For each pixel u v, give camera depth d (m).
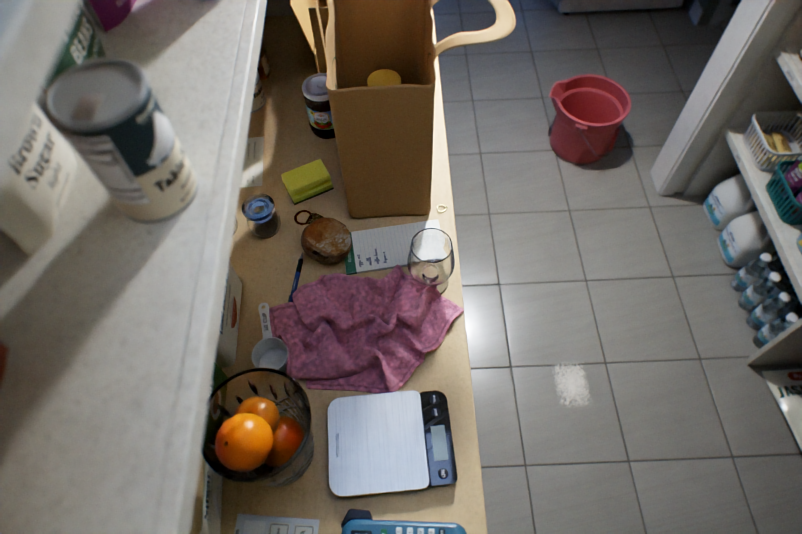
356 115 0.967
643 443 1.845
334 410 0.985
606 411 1.903
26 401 0.483
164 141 0.523
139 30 0.743
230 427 0.787
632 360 1.995
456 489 0.930
